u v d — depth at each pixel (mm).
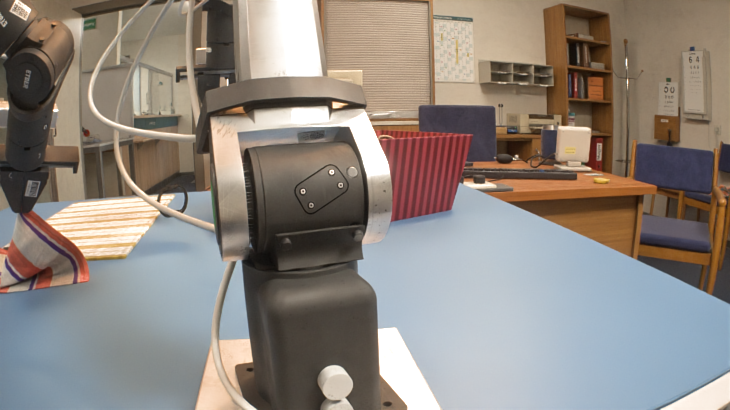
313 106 255
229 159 221
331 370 222
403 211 796
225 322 405
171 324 394
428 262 574
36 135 367
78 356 313
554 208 1477
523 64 3658
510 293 465
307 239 234
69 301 422
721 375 261
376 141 256
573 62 3769
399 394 272
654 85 3733
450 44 3658
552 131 2016
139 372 305
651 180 2134
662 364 293
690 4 3021
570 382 293
